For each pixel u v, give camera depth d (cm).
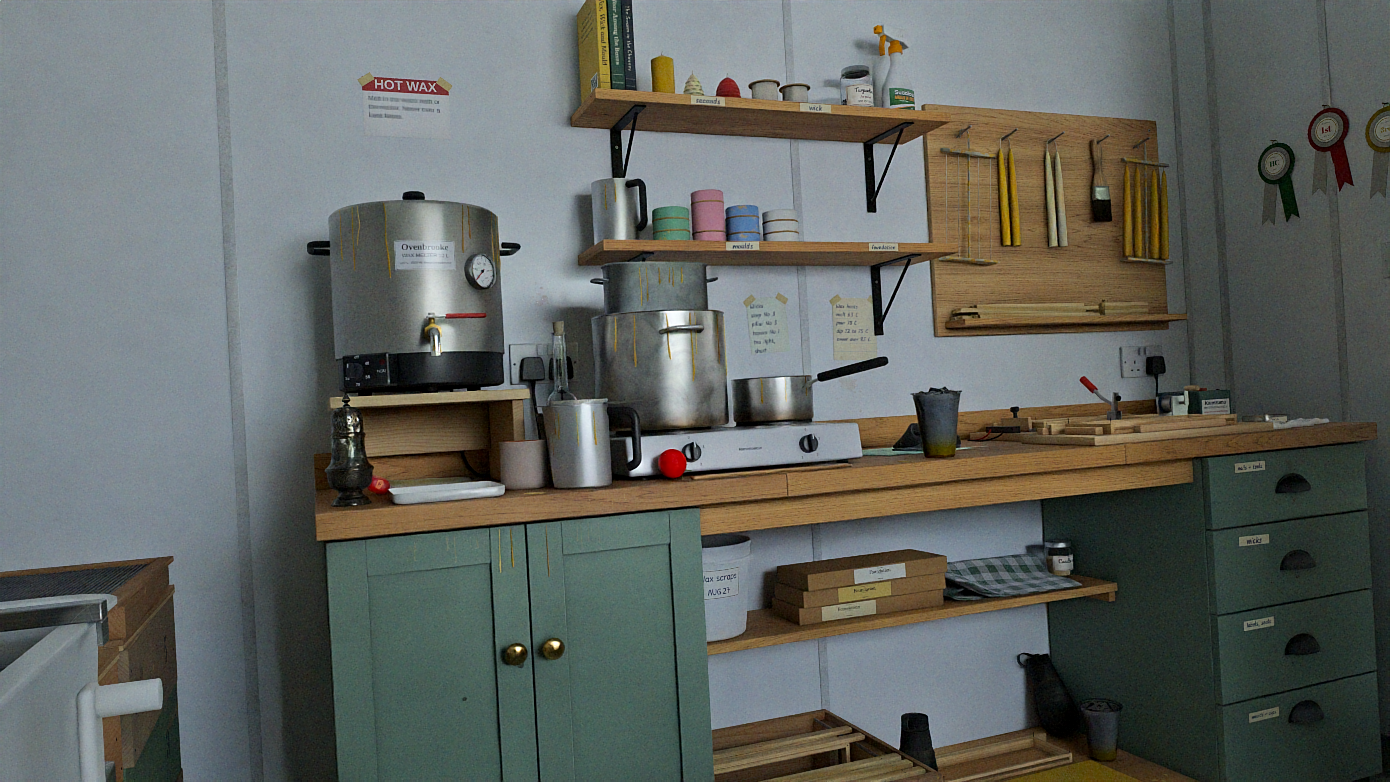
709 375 176.0
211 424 184.8
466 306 170.2
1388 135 235.1
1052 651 253.3
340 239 169.2
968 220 243.3
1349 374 248.0
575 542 156.0
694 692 162.6
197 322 184.4
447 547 148.8
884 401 238.7
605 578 158.5
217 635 184.1
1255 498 210.8
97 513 177.5
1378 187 238.7
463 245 170.2
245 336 187.3
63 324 176.4
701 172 222.8
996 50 254.1
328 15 194.5
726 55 225.9
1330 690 217.7
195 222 184.7
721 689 221.0
